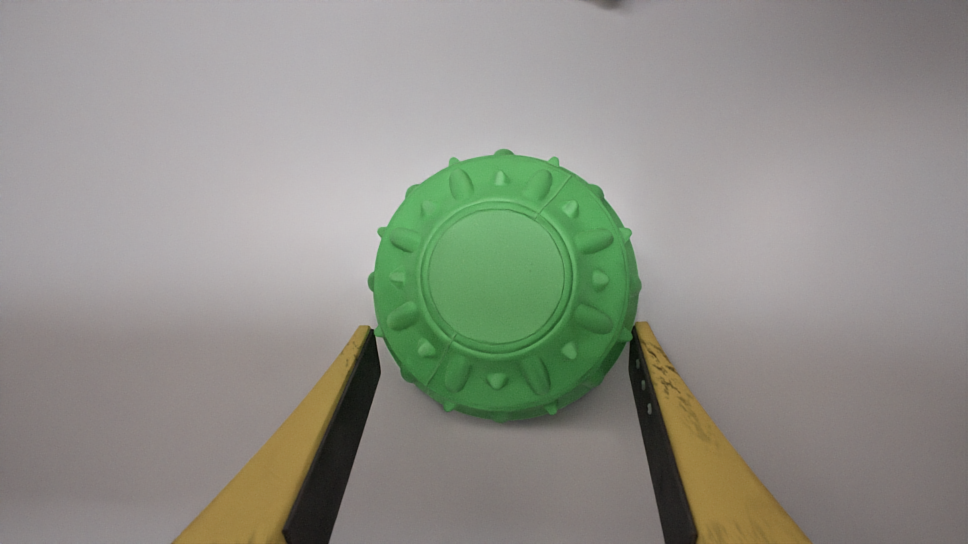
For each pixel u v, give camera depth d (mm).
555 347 151
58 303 232
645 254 216
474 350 149
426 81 228
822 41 218
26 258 234
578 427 213
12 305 233
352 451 161
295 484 128
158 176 233
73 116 238
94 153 236
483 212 151
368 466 218
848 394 207
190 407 224
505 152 170
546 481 212
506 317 148
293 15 234
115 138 235
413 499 215
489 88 226
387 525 215
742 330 212
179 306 228
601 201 165
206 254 229
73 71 239
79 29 241
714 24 221
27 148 238
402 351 162
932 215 210
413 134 227
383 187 226
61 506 225
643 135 220
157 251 230
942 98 213
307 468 134
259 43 234
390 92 229
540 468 213
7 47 242
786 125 216
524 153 223
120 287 230
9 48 242
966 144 211
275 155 230
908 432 205
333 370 165
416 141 226
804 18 219
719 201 216
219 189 230
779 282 212
